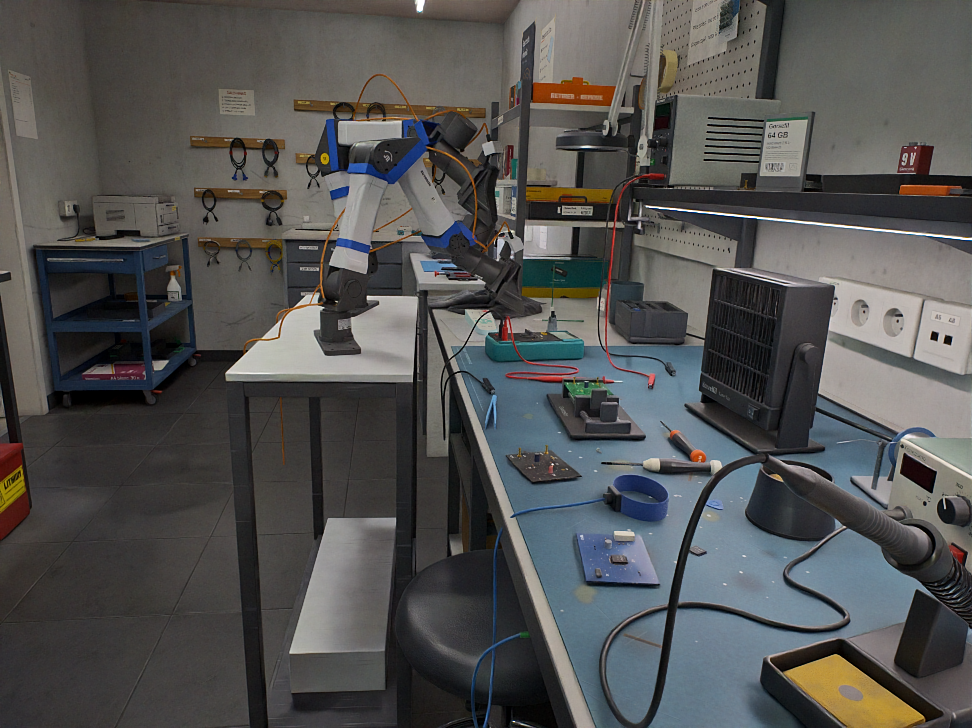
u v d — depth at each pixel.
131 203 3.911
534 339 1.288
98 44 4.105
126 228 3.942
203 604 2.026
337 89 4.340
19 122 3.345
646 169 1.299
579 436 0.886
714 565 0.603
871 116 1.051
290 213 4.495
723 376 0.983
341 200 1.692
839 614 0.539
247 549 1.259
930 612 0.433
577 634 0.505
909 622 0.445
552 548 0.623
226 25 4.168
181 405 3.764
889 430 0.953
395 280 4.202
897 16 0.996
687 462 0.793
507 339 1.273
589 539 0.632
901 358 0.992
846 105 1.108
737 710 0.436
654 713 0.365
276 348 1.348
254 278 4.571
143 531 2.429
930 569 0.403
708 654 0.487
